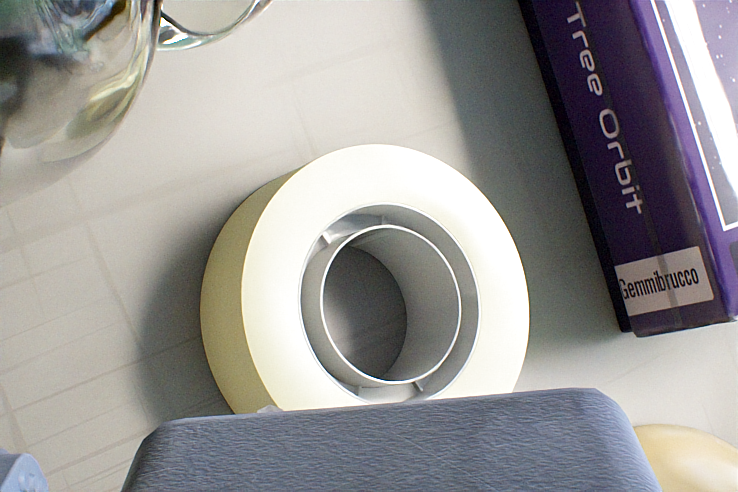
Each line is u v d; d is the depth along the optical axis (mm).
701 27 273
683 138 267
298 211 247
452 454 85
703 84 271
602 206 290
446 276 261
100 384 247
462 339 263
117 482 246
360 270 273
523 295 265
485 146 289
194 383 255
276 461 87
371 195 254
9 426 239
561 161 297
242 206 261
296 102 272
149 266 254
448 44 289
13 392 240
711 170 269
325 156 251
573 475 81
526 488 80
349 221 262
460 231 261
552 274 292
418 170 259
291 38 274
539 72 298
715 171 269
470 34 292
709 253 267
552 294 291
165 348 253
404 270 271
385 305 274
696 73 271
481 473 82
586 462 82
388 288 275
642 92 271
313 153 272
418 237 258
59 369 244
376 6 283
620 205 285
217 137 264
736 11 278
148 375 251
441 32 289
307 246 247
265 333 241
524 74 297
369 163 255
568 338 291
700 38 273
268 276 243
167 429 94
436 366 255
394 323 274
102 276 250
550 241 293
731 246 268
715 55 274
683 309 277
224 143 264
